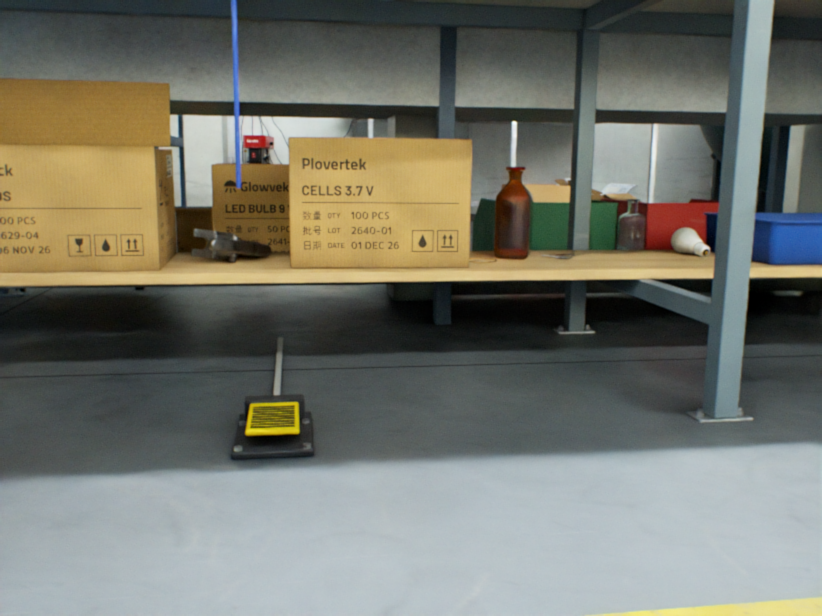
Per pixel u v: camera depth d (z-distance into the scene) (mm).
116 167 1333
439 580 733
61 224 1333
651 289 1419
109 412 1219
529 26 1703
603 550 794
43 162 1311
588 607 691
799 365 1557
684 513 881
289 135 5400
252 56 1751
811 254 1548
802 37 1799
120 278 1338
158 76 1730
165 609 681
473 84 1833
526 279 1443
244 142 4978
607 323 1960
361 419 1197
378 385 1384
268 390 1346
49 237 1333
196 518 857
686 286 2394
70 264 1347
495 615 677
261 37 1747
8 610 677
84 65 1704
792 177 4086
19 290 2280
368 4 1647
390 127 2262
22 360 1534
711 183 5881
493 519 861
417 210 1428
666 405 1284
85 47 1698
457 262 1452
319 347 1669
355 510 880
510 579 736
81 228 1340
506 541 811
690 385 1405
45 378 1407
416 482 960
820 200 2486
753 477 987
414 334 1808
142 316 1989
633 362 1567
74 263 1348
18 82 1546
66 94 1562
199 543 800
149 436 1113
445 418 1206
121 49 1709
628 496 926
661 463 1031
